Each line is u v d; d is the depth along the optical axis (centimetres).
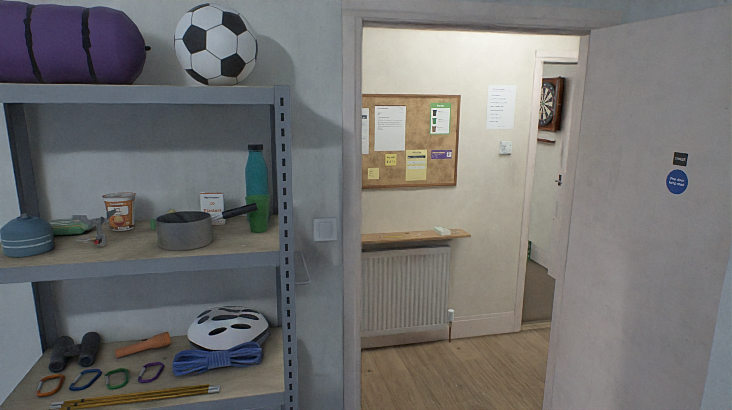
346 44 160.7
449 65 317.4
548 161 508.0
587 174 186.0
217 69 123.9
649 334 161.2
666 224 152.5
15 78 117.9
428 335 357.1
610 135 173.5
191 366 142.8
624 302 171.1
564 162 460.7
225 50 121.8
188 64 124.2
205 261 124.1
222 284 171.0
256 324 158.2
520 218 354.8
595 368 187.2
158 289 166.3
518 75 329.8
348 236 175.8
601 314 182.5
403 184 326.7
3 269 113.8
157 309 167.7
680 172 146.7
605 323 180.7
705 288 140.7
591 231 185.5
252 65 131.0
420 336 355.7
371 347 348.6
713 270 138.0
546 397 228.0
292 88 161.6
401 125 317.6
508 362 330.4
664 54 150.1
